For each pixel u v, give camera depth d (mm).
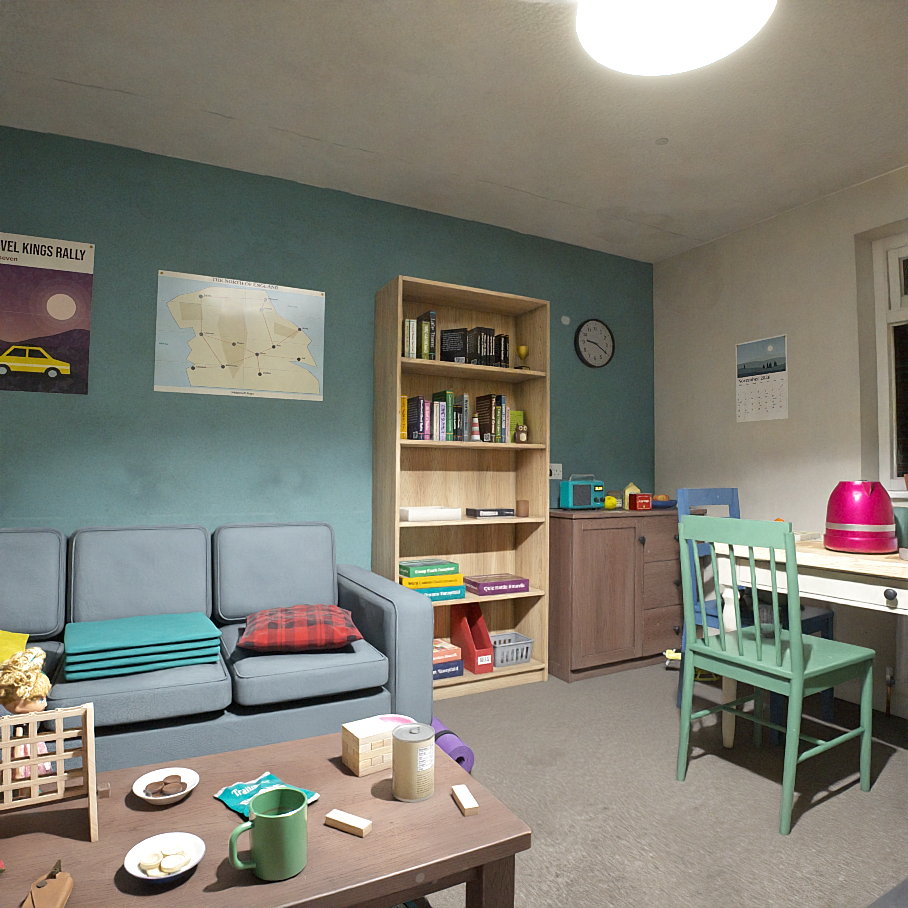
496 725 2378
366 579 2297
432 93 2047
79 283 2275
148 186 2396
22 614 1899
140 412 2373
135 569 2083
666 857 1517
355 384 2798
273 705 1796
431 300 2906
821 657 1767
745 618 2293
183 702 1618
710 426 3312
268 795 863
